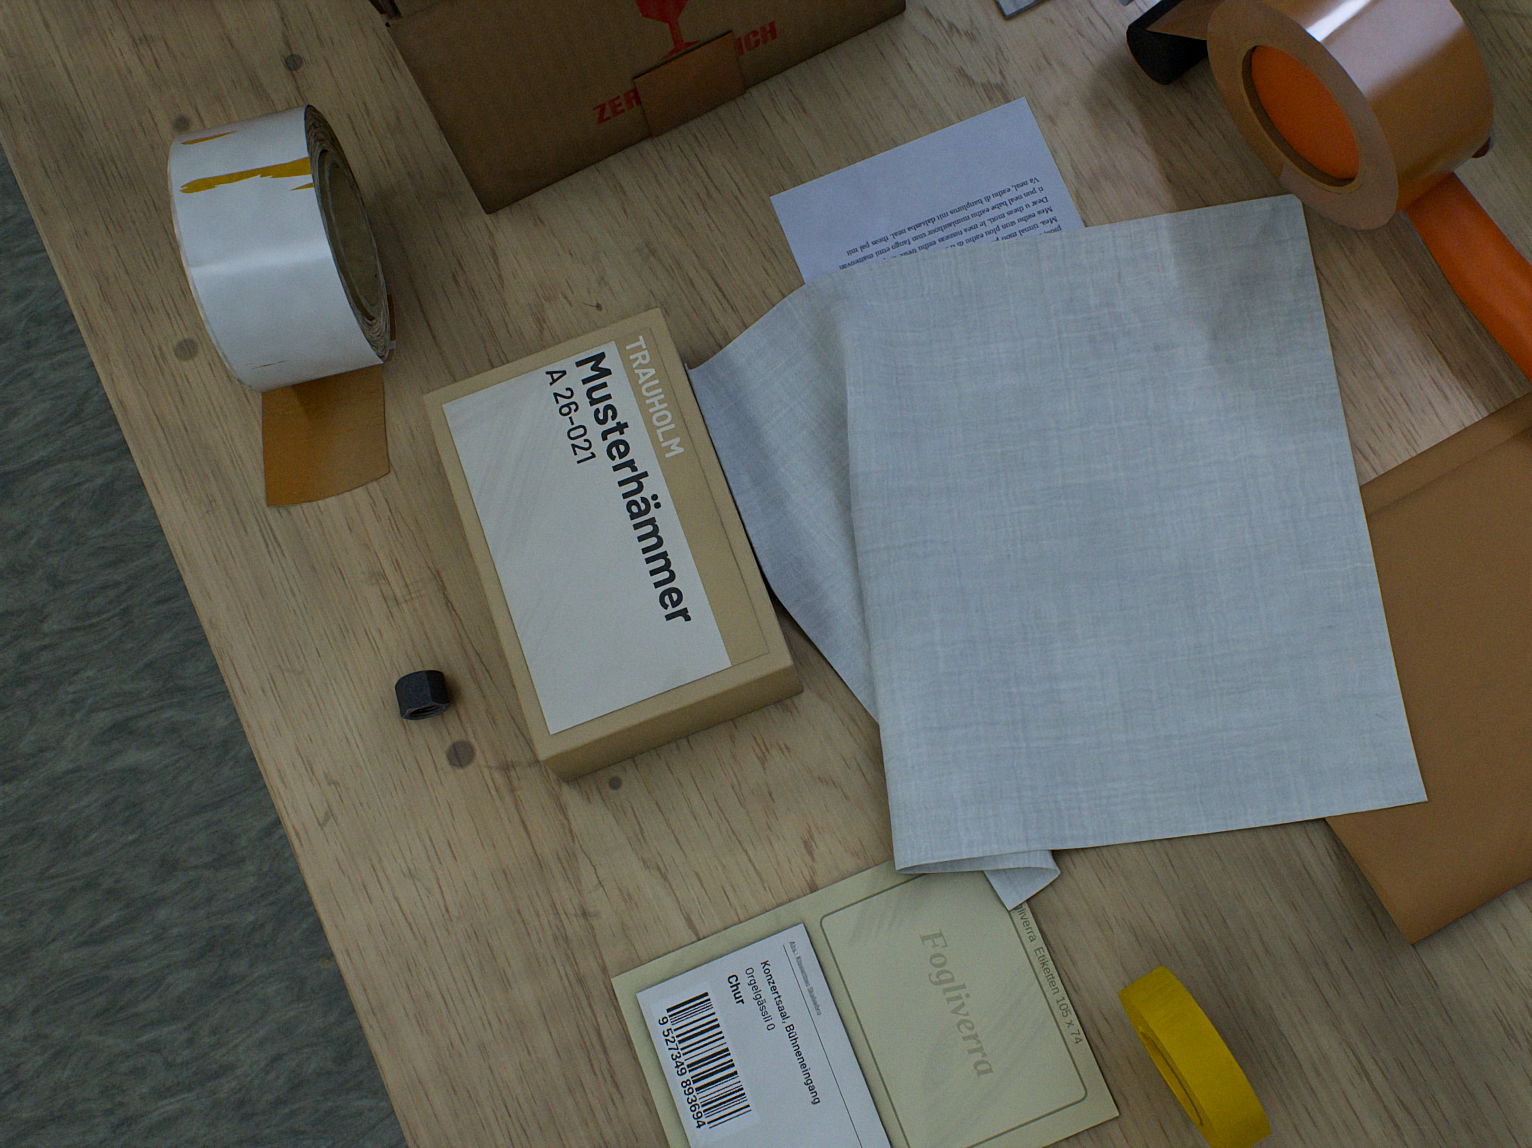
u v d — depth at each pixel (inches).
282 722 34.63
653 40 34.34
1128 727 33.10
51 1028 69.60
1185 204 35.69
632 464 33.20
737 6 34.58
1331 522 33.69
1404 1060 31.30
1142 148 36.08
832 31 36.70
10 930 70.72
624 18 33.42
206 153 33.01
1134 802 32.75
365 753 34.32
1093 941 32.24
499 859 33.57
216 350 36.76
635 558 32.73
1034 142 36.31
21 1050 69.49
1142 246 35.49
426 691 33.74
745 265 36.21
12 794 72.11
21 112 38.55
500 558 32.97
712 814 33.43
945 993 32.17
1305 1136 31.13
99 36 38.87
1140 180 35.91
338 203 35.57
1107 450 34.47
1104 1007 31.94
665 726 32.71
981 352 35.21
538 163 36.12
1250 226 35.39
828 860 33.02
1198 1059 28.92
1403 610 33.22
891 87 36.92
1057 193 35.98
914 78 36.93
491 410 33.73
